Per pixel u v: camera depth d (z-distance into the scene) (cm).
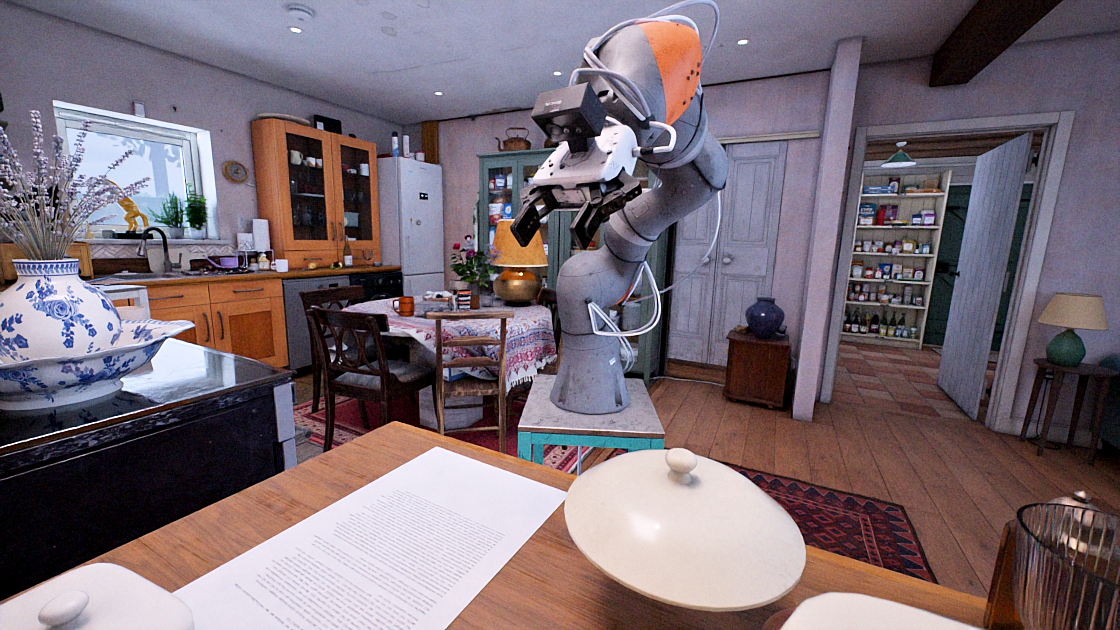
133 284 259.4
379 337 210.3
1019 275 281.9
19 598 30.1
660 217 98.6
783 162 330.8
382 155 448.6
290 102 388.4
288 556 43.6
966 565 169.2
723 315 367.6
